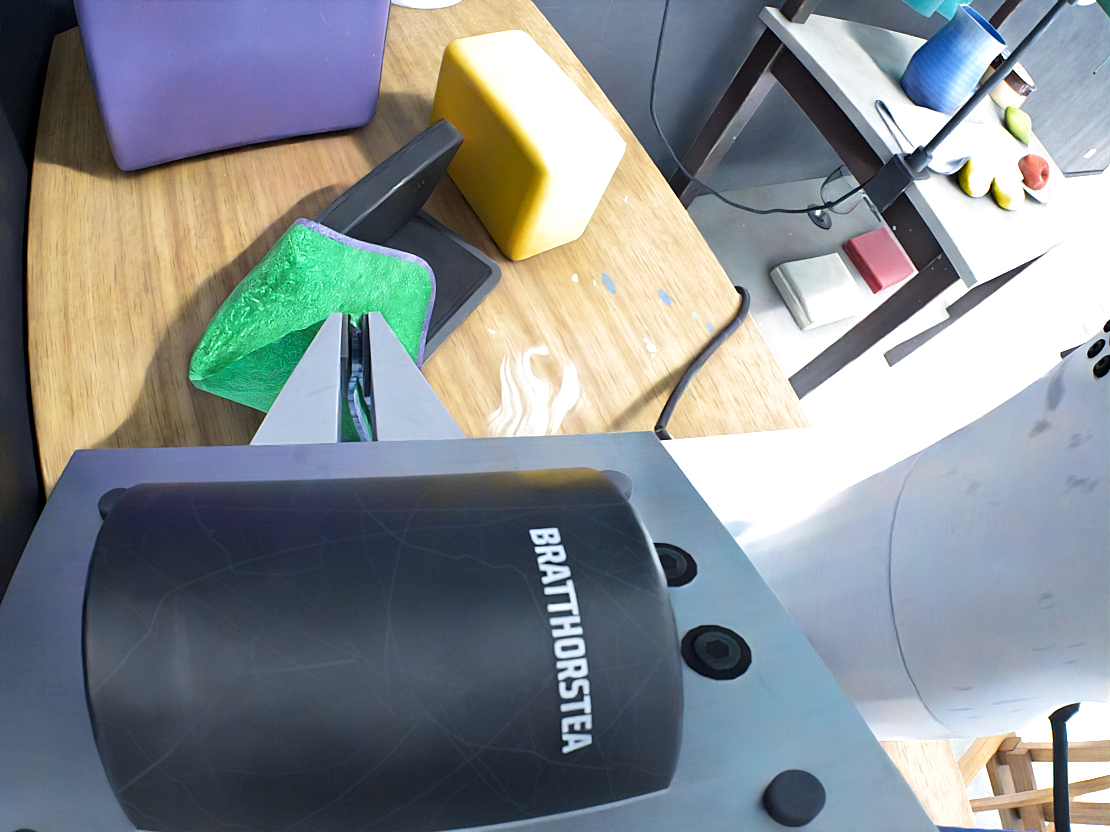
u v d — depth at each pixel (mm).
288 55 277
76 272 280
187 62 250
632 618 50
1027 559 85
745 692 61
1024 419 99
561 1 696
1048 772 1327
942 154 771
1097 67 1504
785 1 790
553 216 326
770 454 247
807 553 159
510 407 324
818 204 1416
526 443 100
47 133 303
